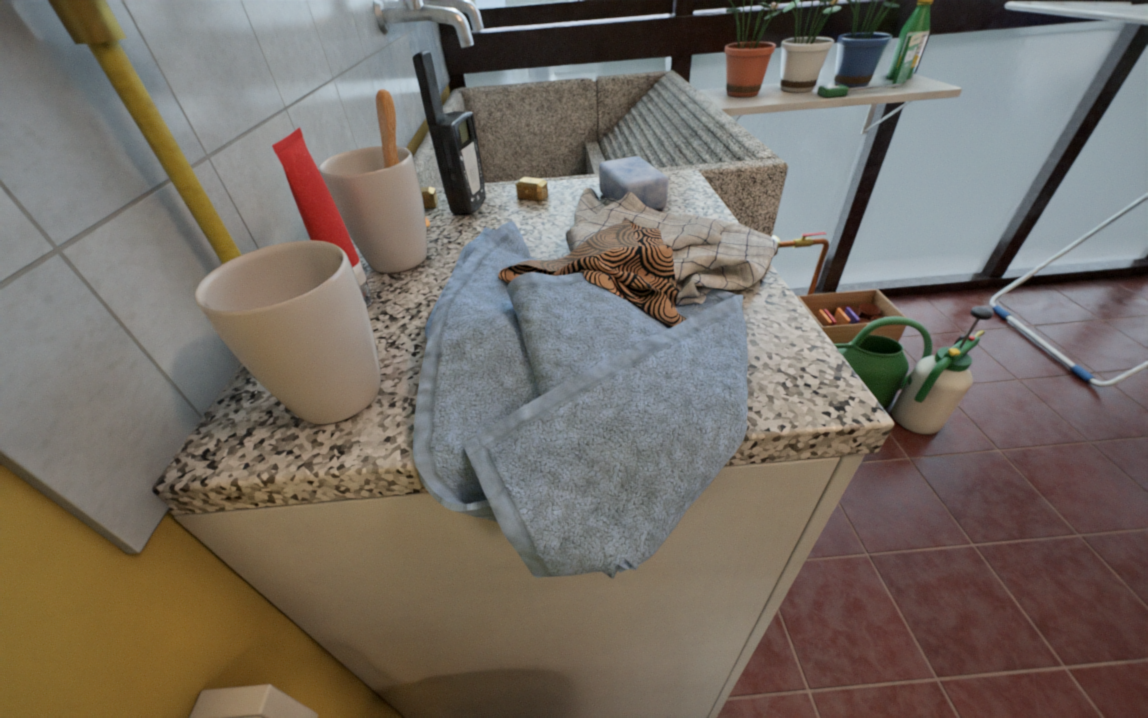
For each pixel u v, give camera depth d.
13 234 0.225
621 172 0.535
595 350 0.305
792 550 0.390
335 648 0.467
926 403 1.302
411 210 0.435
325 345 0.272
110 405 0.265
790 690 0.924
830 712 0.894
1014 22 1.300
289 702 0.335
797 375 0.325
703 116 0.958
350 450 0.299
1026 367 1.545
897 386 1.392
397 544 0.345
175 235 0.321
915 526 1.160
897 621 1.004
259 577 0.364
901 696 0.906
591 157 1.268
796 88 1.249
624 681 0.597
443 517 0.325
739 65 1.204
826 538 1.151
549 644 0.496
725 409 0.282
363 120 0.668
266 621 0.389
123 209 0.284
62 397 0.240
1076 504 1.177
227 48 0.391
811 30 1.282
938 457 1.305
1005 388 1.481
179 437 0.310
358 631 0.443
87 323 0.256
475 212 0.569
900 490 1.236
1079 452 1.290
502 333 0.318
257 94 0.426
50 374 0.236
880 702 0.901
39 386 0.230
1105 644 0.949
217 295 0.277
